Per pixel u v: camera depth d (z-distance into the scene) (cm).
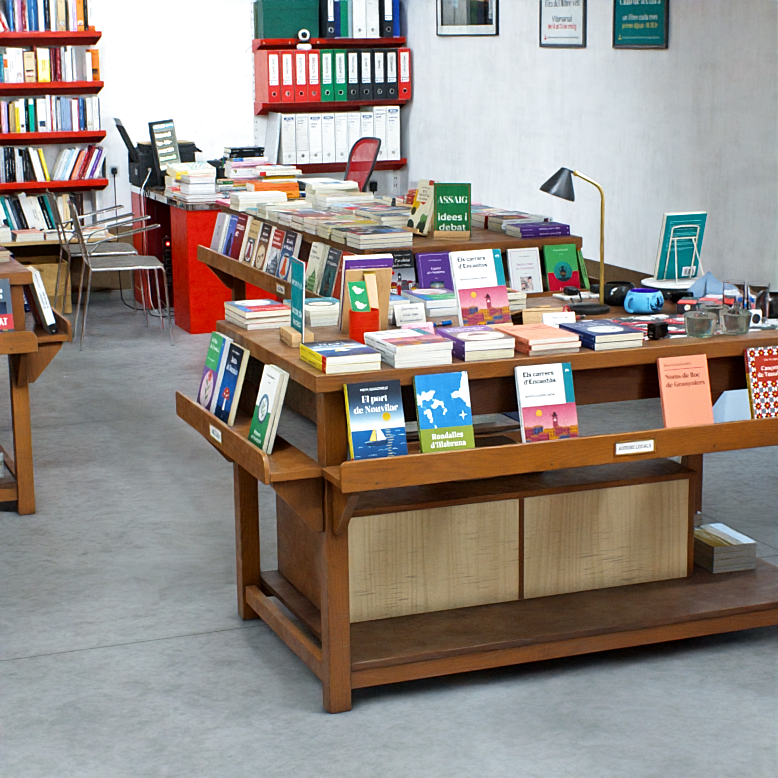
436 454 424.0
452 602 484.8
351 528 469.7
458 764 413.5
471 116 1065.7
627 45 874.7
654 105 858.6
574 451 437.5
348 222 704.0
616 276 907.2
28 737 432.6
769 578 508.5
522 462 432.8
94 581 554.5
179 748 424.7
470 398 443.0
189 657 486.2
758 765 410.9
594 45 911.2
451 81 1089.9
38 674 474.9
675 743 424.0
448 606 484.5
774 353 466.1
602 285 510.9
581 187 938.2
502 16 1012.8
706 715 440.9
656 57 853.0
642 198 877.4
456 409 433.9
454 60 1082.8
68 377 882.2
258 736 431.3
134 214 1015.6
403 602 479.3
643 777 405.1
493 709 446.4
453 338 445.1
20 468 628.2
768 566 519.7
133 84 1109.8
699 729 432.2
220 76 1128.9
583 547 496.6
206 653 489.1
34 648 495.0
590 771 408.7
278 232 752.6
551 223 705.6
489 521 484.3
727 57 793.9
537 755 418.0
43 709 450.3
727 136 799.3
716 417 743.9
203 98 1127.5
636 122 876.7
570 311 491.2
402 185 1182.3
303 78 1116.7
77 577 558.8
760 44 768.3
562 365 444.5
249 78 1136.0
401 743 426.0
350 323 456.6
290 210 767.3
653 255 871.8
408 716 442.6
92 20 1070.9
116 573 562.3
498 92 1026.5
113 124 1109.9
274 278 728.5
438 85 1109.8
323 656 445.6
